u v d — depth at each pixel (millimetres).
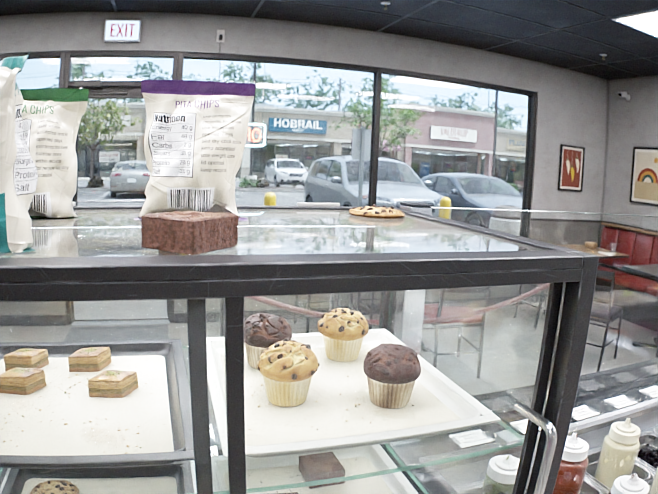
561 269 440
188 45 4241
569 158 5666
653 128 5093
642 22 3283
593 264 452
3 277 303
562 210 5770
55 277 315
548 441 429
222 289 351
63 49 3910
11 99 345
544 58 5112
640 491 745
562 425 479
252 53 4423
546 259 432
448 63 5007
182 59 4266
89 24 3938
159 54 4197
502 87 5265
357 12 4108
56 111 574
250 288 357
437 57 4960
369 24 4474
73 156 599
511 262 420
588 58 4797
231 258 366
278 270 361
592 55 4644
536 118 5458
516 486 506
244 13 4215
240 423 379
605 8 3198
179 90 599
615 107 5635
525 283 429
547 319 473
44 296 314
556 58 5028
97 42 3993
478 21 4065
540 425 441
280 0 3830
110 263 330
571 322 462
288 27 4473
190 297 345
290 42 4505
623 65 4815
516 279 425
